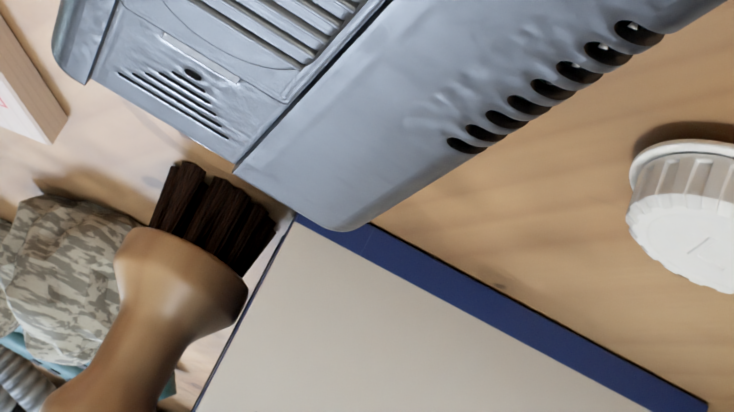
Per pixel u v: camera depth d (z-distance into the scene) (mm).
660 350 275
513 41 124
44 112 306
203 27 148
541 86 132
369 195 180
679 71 175
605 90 188
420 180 167
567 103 197
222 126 190
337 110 158
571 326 287
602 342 287
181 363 563
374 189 177
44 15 264
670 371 284
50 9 259
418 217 270
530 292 280
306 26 135
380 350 276
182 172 305
